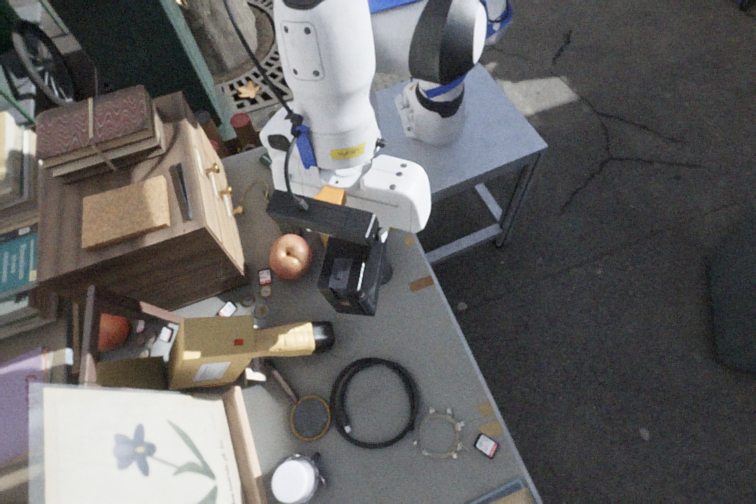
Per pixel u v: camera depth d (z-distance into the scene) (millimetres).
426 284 807
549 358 1420
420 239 1666
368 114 429
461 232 1672
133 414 513
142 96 693
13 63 2012
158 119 738
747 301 1268
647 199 1703
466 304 1527
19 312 756
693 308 1479
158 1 1194
